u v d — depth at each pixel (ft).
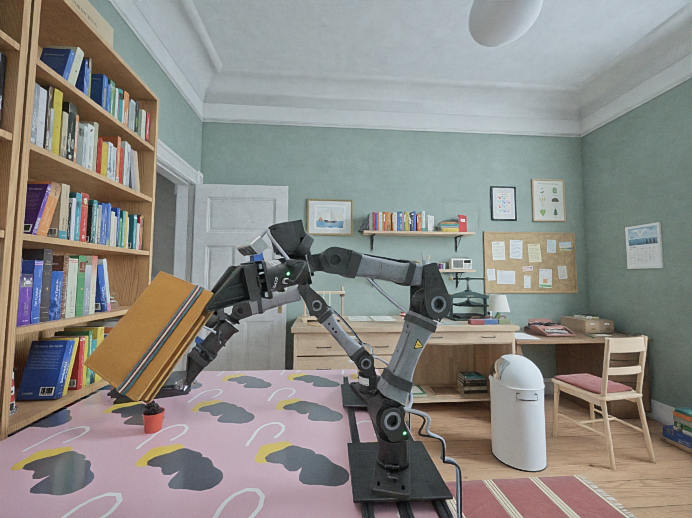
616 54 9.071
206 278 9.584
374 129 10.958
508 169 11.249
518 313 10.904
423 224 10.234
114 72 4.922
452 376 10.366
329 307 3.521
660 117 8.827
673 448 7.361
